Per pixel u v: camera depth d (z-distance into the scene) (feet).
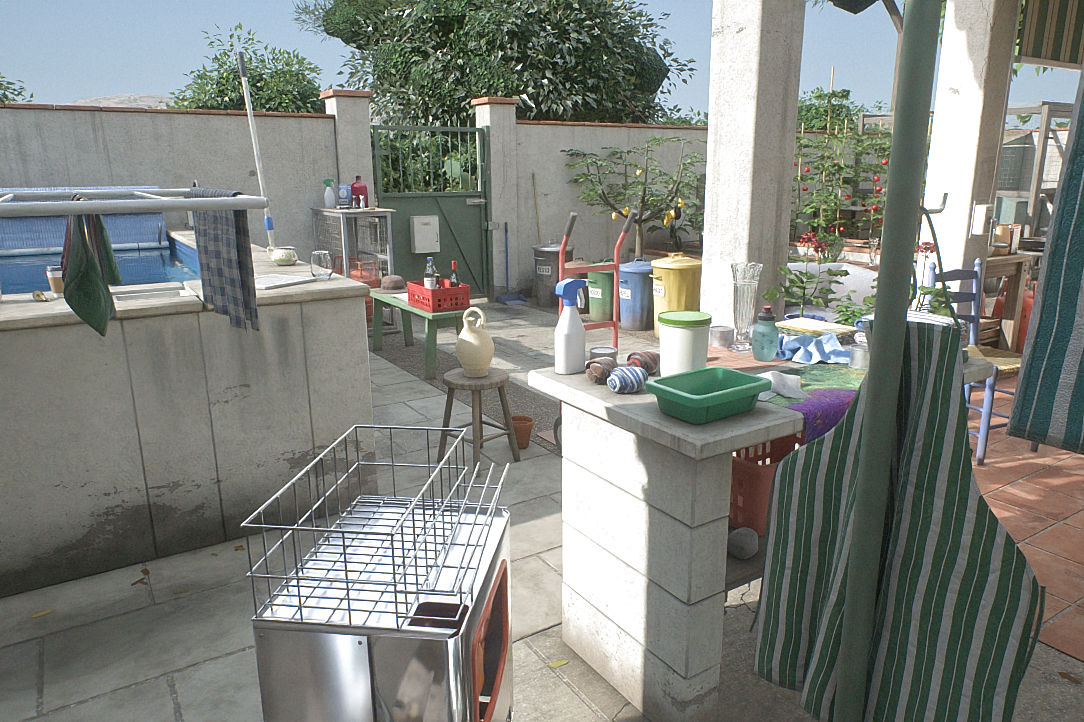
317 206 21.598
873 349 3.918
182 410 8.433
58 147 18.012
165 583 8.102
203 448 8.639
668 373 6.054
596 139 26.327
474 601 3.653
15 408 7.568
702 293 10.236
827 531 4.628
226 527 8.967
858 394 4.272
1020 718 6.029
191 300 8.230
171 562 8.537
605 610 6.359
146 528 8.478
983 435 11.028
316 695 3.524
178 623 7.382
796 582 4.823
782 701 6.240
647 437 5.213
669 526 5.470
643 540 5.762
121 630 7.276
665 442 5.054
